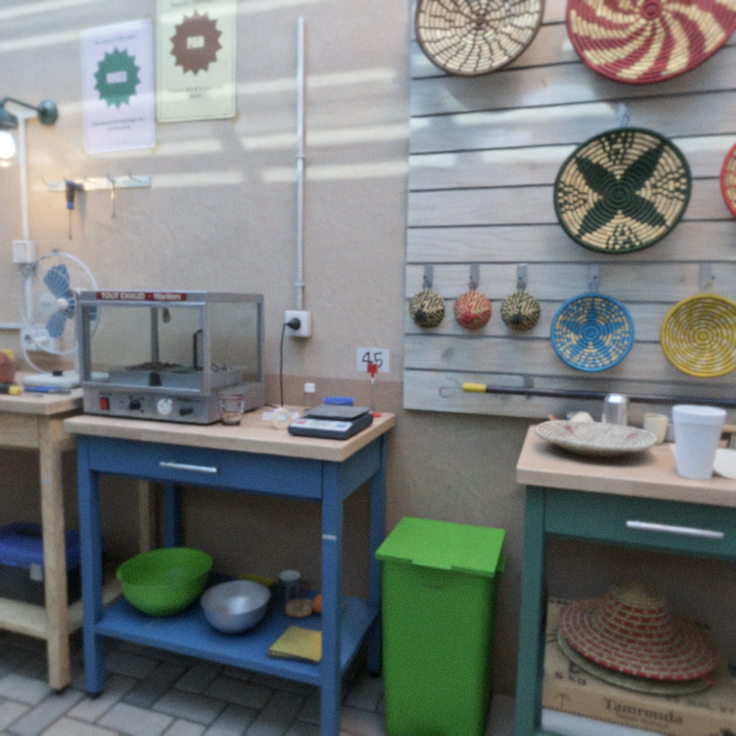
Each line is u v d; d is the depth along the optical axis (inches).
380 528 72.24
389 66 69.61
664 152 58.91
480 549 63.23
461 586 59.57
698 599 64.44
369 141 71.21
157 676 74.33
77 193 85.36
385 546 63.60
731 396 60.91
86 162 84.39
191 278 80.68
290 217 75.36
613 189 61.51
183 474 62.56
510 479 69.62
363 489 75.63
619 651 53.37
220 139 77.43
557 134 63.80
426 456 72.59
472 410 69.48
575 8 59.70
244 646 64.74
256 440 58.27
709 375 58.58
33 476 93.06
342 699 70.87
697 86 59.31
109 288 85.14
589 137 62.84
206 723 66.41
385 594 62.48
